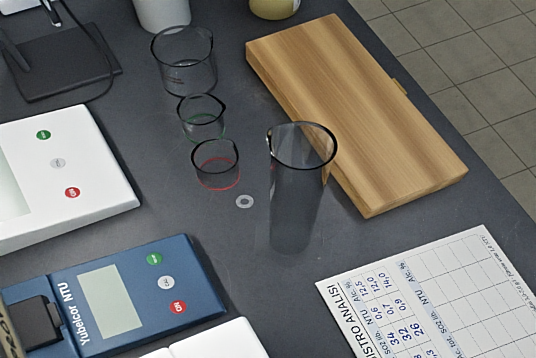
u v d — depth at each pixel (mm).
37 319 630
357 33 886
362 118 775
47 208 714
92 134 771
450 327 696
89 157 754
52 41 864
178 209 765
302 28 838
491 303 708
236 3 910
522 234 752
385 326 696
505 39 1975
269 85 828
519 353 684
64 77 838
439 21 2006
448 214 763
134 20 896
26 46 860
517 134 1821
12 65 846
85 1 911
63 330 647
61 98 836
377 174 741
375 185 734
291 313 709
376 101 786
